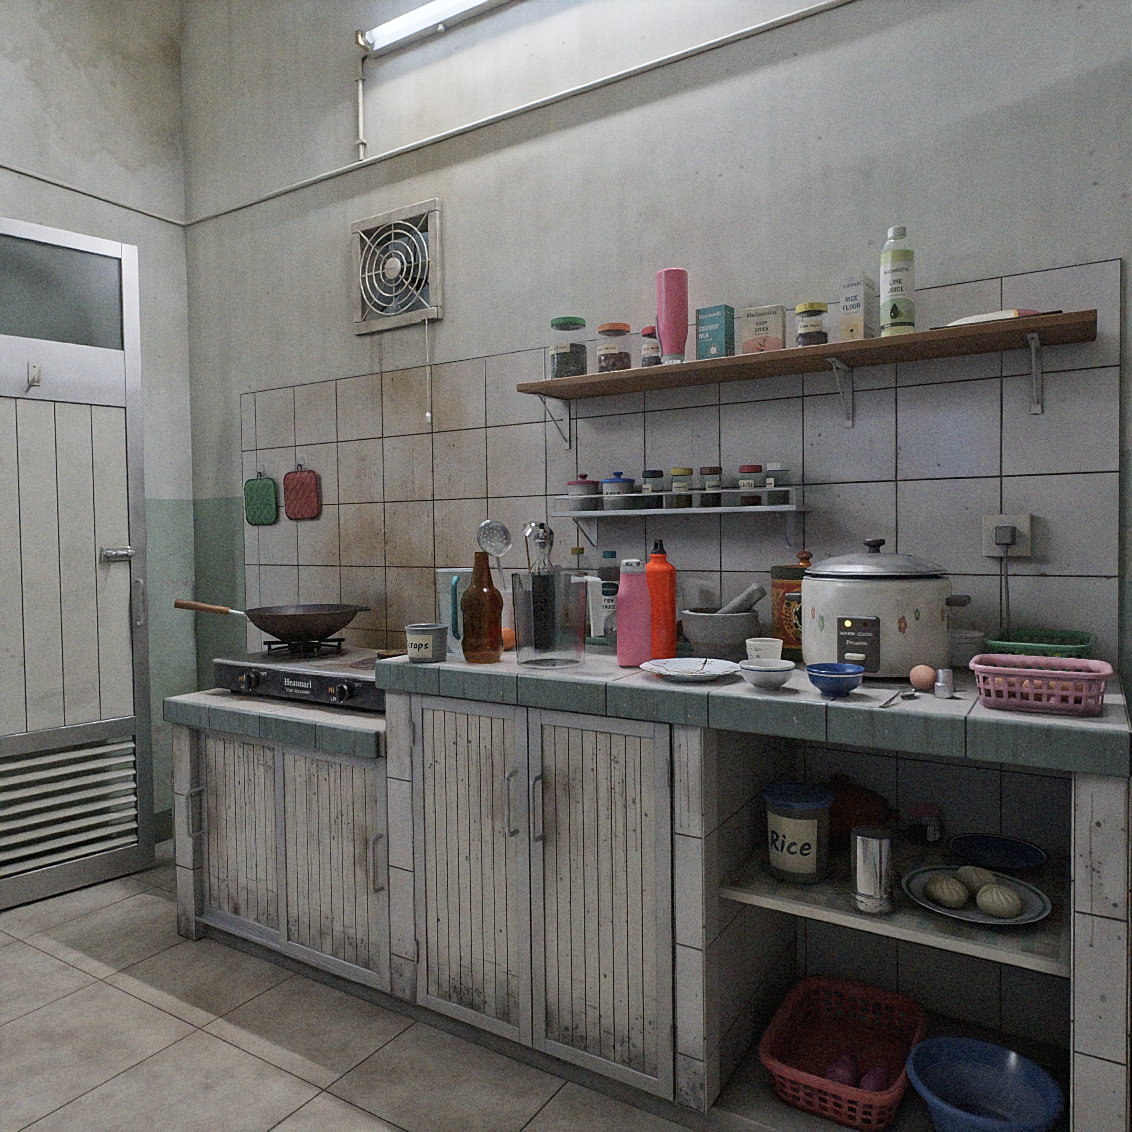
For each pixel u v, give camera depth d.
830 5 1.836
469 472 2.418
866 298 1.734
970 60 1.707
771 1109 1.501
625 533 2.155
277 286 2.840
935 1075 1.510
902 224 1.785
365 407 2.629
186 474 3.105
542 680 1.617
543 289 2.272
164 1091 1.664
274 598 2.888
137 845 2.736
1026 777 1.688
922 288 1.769
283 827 2.071
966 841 1.689
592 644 2.073
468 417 2.413
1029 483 1.669
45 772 2.554
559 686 1.597
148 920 2.408
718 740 1.527
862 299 1.720
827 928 1.912
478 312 2.392
